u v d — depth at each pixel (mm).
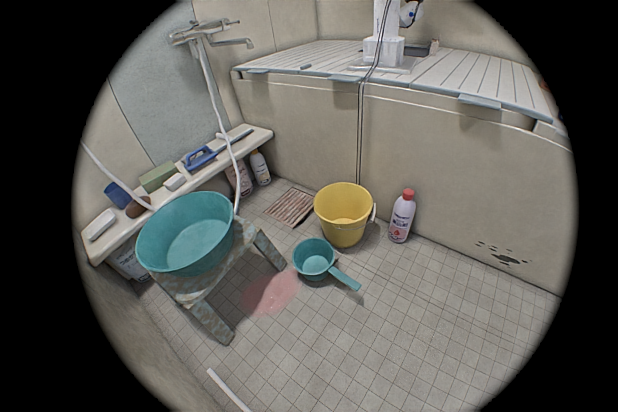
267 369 610
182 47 738
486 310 667
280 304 748
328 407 533
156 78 713
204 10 731
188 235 663
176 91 793
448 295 719
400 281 772
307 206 1074
